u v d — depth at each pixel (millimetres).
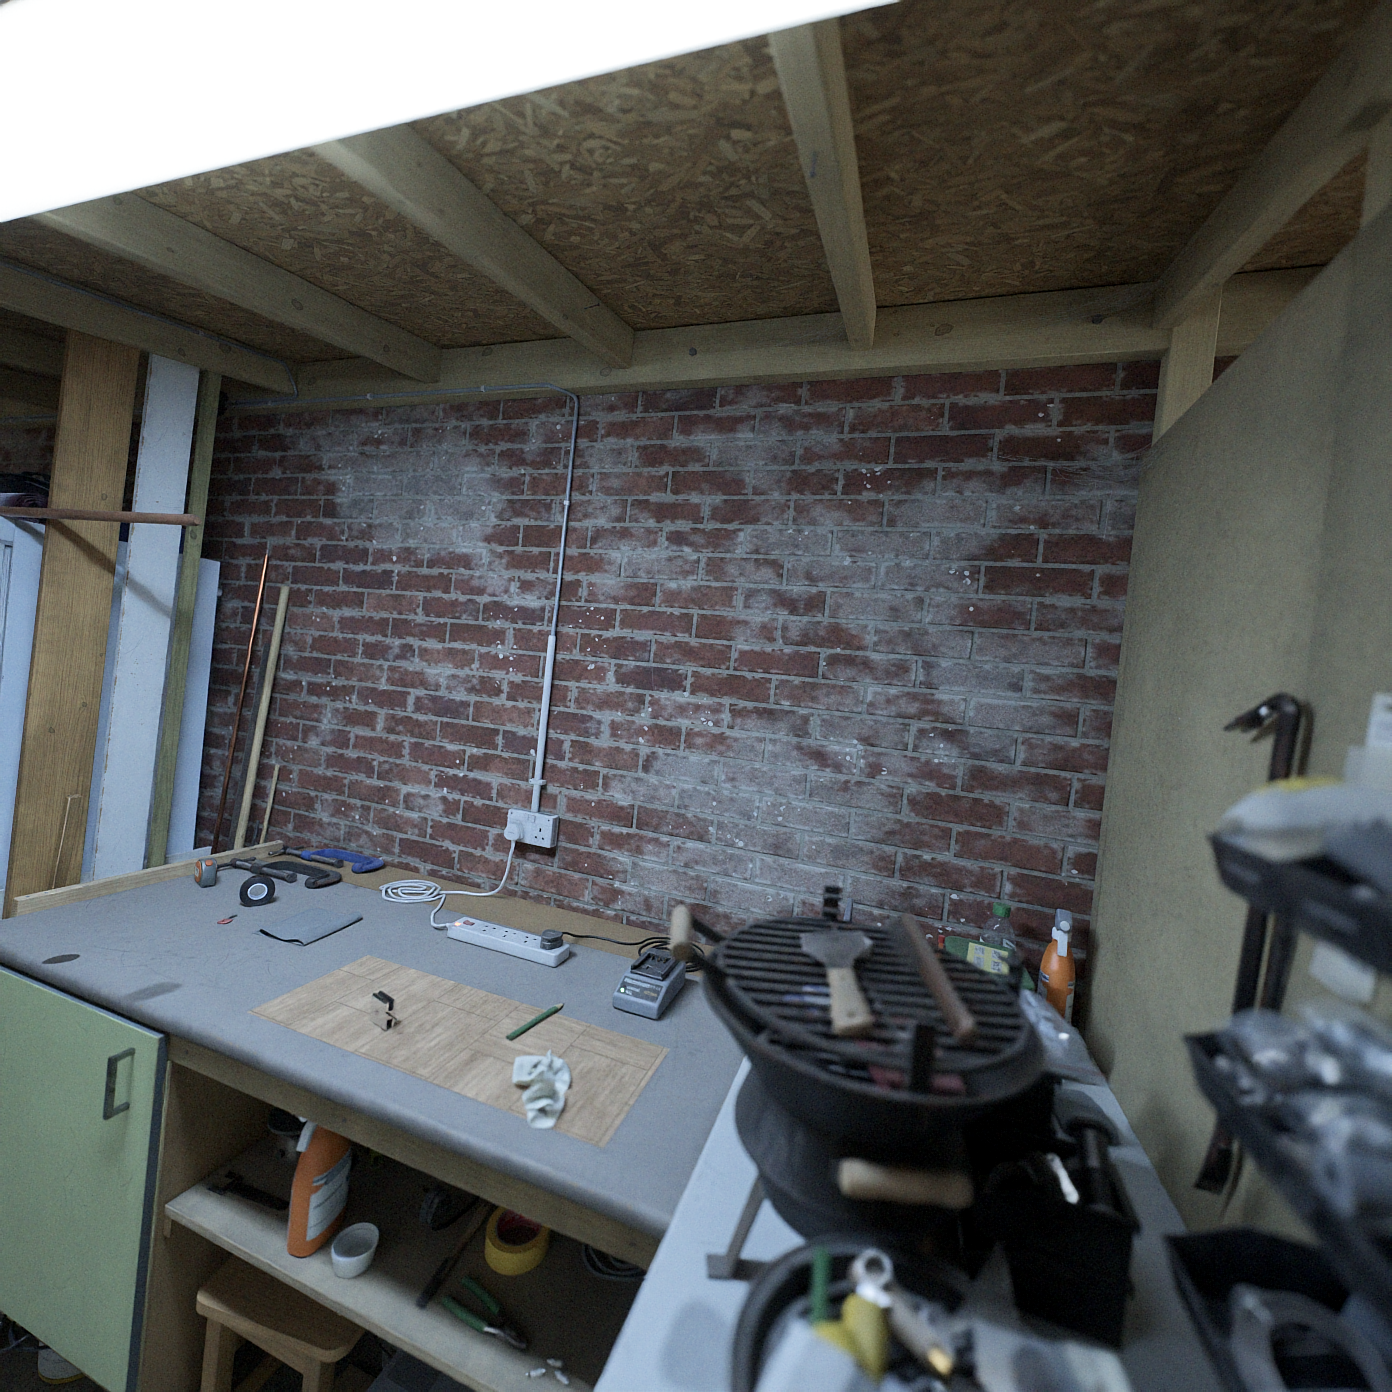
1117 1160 917
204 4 538
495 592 1805
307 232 1212
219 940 1331
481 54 554
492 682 1802
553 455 1754
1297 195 819
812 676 1504
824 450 1506
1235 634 846
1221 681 869
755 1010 587
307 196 1092
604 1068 1032
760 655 1546
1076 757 1319
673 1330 611
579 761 1704
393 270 1355
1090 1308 646
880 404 1469
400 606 1918
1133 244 1129
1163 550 1124
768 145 913
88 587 1619
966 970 732
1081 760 1316
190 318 1682
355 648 1973
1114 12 680
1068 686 1326
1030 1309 666
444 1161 877
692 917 729
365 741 1951
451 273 1357
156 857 1859
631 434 1676
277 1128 1150
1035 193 996
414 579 1903
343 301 1510
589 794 1695
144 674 1764
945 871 1396
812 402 1517
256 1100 1225
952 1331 437
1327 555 674
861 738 1463
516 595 1782
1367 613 606
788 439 1539
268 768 2085
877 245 1170
